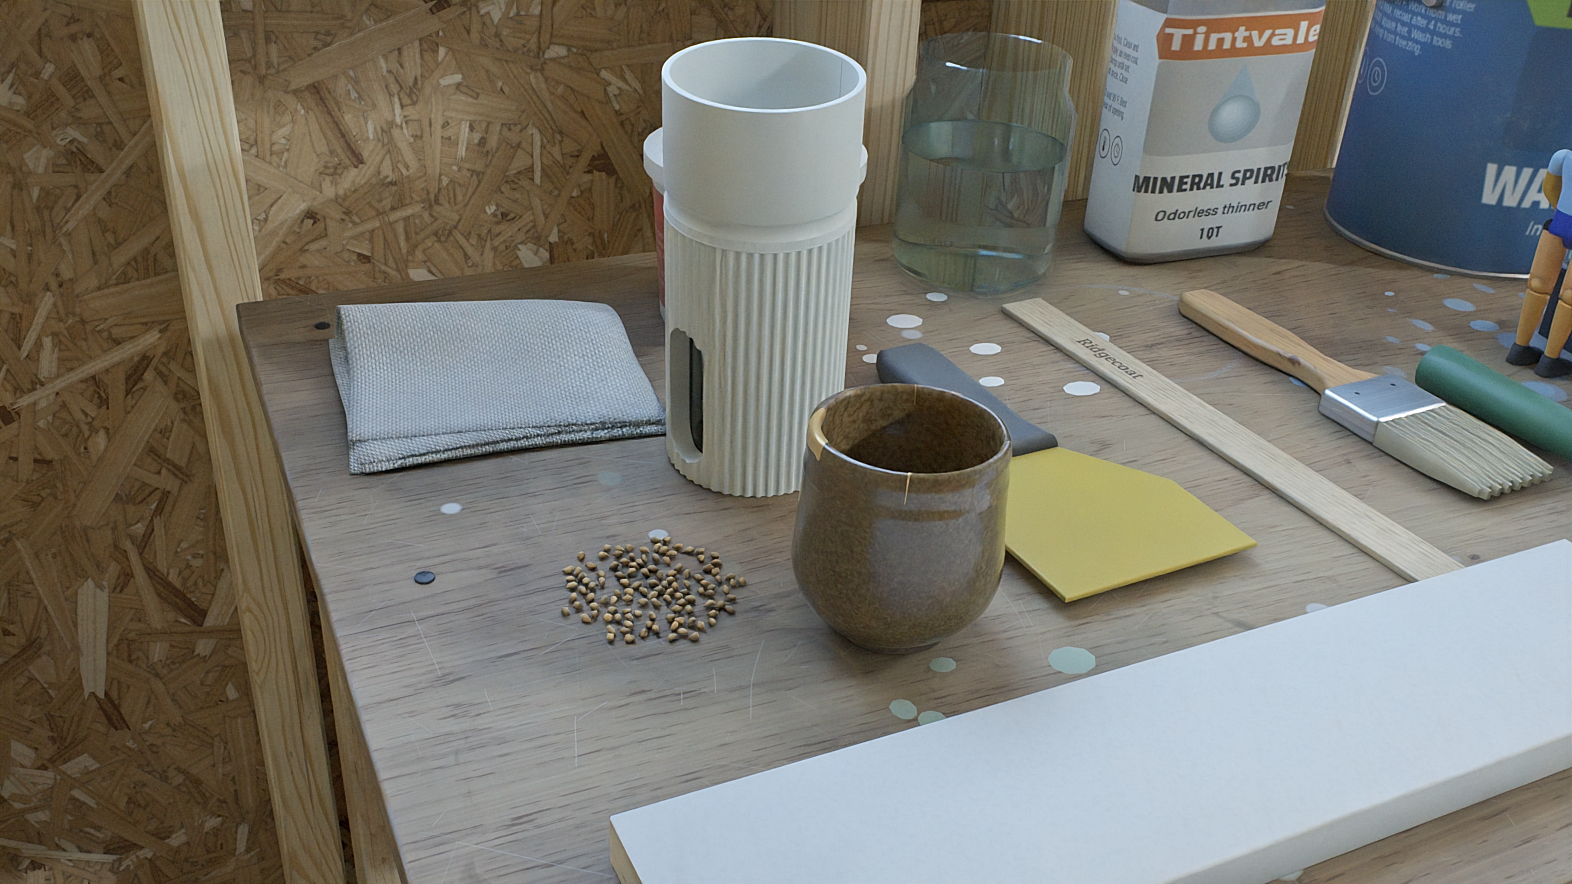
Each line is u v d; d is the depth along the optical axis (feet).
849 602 1.707
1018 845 1.444
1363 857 1.539
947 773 1.529
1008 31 3.488
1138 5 2.735
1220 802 1.511
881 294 2.747
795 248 1.878
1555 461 2.309
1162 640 1.852
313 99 2.983
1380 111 2.981
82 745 3.476
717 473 2.089
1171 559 1.959
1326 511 2.119
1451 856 1.547
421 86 3.061
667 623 1.832
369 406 2.228
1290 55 2.800
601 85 3.225
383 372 2.314
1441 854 1.548
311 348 2.440
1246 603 1.931
